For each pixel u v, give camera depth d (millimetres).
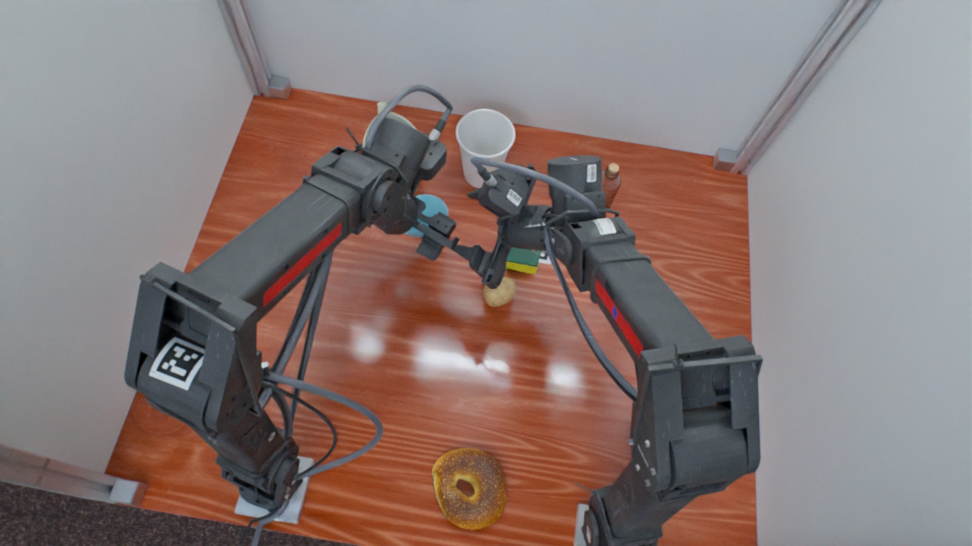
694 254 1025
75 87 662
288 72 1083
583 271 675
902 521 582
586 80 994
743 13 841
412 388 906
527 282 987
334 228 589
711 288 1002
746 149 1039
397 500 842
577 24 899
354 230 646
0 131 574
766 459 860
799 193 892
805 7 819
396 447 871
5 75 570
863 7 779
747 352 483
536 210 778
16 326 634
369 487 847
